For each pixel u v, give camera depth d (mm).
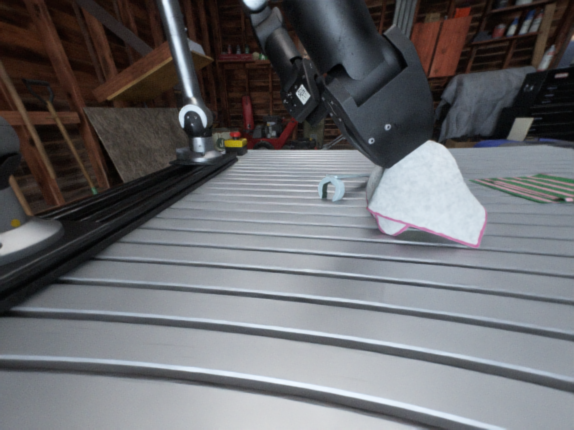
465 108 3395
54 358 200
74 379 183
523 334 211
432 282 265
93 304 246
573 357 197
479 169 670
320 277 272
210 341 203
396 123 281
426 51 3573
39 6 1716
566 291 257
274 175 674
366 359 187
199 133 639
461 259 301
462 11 3428
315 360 186
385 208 340
